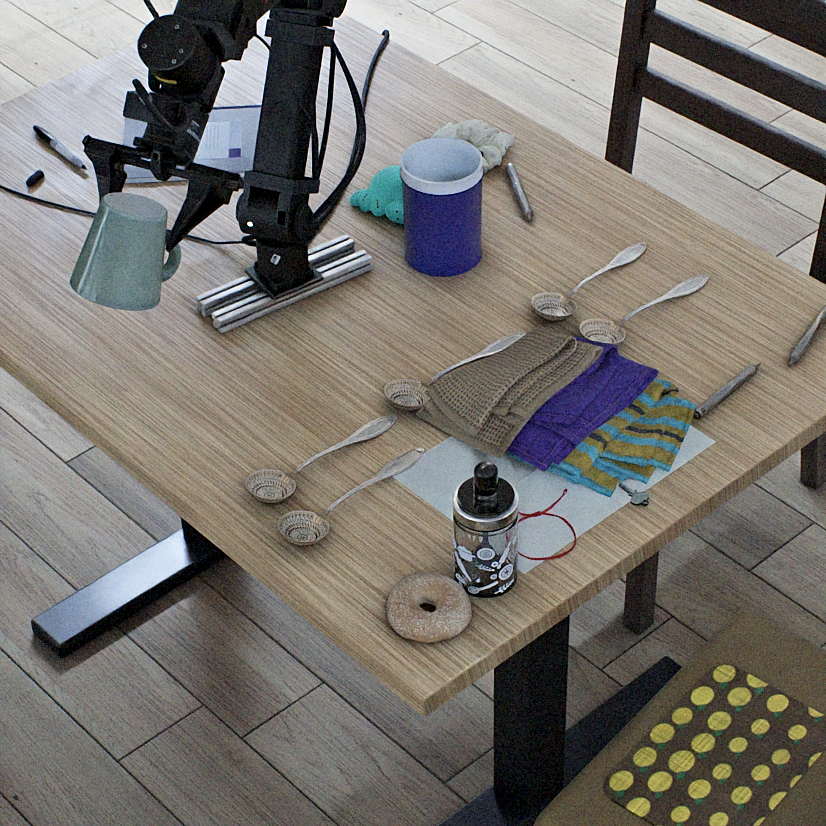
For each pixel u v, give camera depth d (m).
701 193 3.951
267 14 3.036
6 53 4.395
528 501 2.256
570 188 2.689
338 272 2.539
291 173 2.408
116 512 3.339
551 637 2.623
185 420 2.370
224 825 2.867
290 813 2.880
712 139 4.086
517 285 2.540
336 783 2.918
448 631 2.096
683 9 4.459
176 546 3.235
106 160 2.111
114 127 2.823
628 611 3.097
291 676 3.070
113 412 2.383
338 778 2.924
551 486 2.273
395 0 4.515
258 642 3.122
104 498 3.364
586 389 2.311
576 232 2.618
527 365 2.321
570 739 2.928
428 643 2.106
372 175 2.722
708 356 2.431
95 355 2.461
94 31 4.452
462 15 4.460
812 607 3.145
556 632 2.626
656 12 3.051
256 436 2.347
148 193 2.705
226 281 2.561
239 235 2.631
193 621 3.157
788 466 3.379
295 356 2.450
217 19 2.133
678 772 2.336
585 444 2.283
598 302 2.512
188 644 3.122
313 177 2.456
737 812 2.292
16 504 3.358
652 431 2.301
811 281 2.532
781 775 2.329
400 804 2.887
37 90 2.899
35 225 2.659
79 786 2.924
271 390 2.405
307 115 2.411
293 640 3.122
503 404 2.300
